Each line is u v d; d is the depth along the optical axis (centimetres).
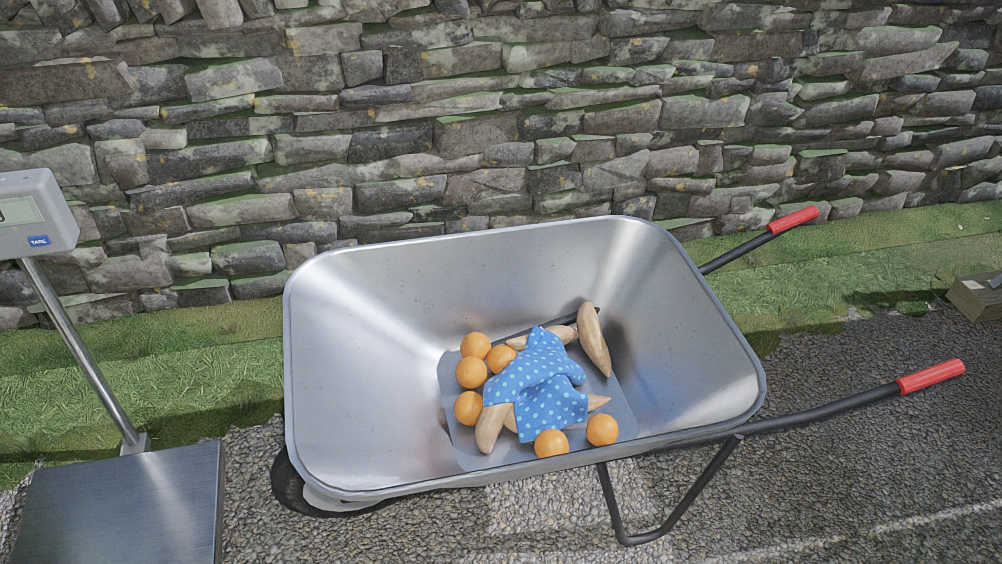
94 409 176.3
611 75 195.0
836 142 232.6
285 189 193.4
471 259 147.9
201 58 173.3
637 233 152.5
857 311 215.4
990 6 213.6
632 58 196.3
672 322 141.5
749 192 232.2
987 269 233.8
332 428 114.5
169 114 172.4
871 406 186.7
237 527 153.8
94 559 138.2
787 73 210.8
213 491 151.6
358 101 182.0
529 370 134.3
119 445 168.0
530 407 133.6
